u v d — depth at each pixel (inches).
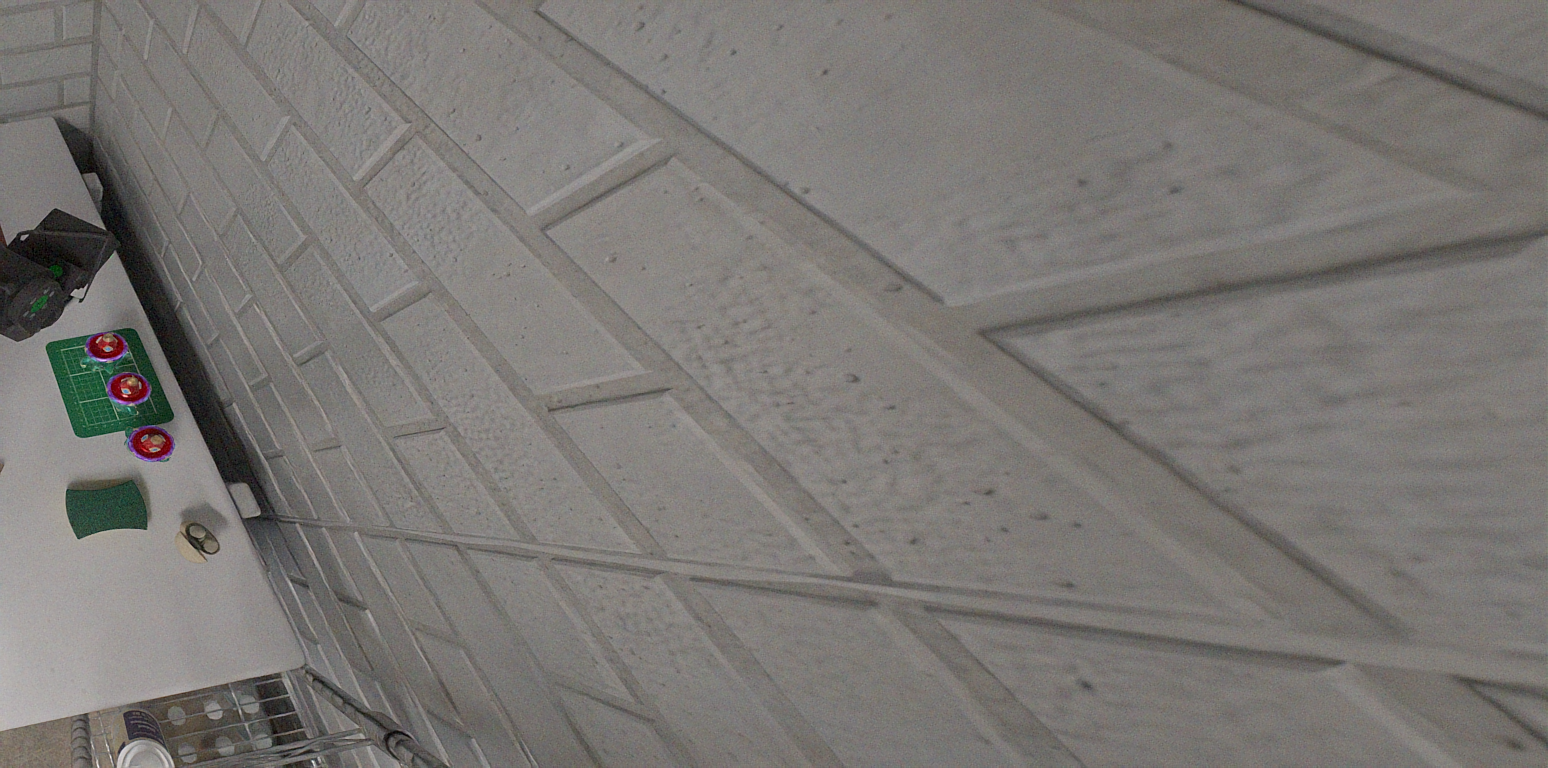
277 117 17.70
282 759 19.38
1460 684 4.40
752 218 7.52
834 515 7.61
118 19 29.15
